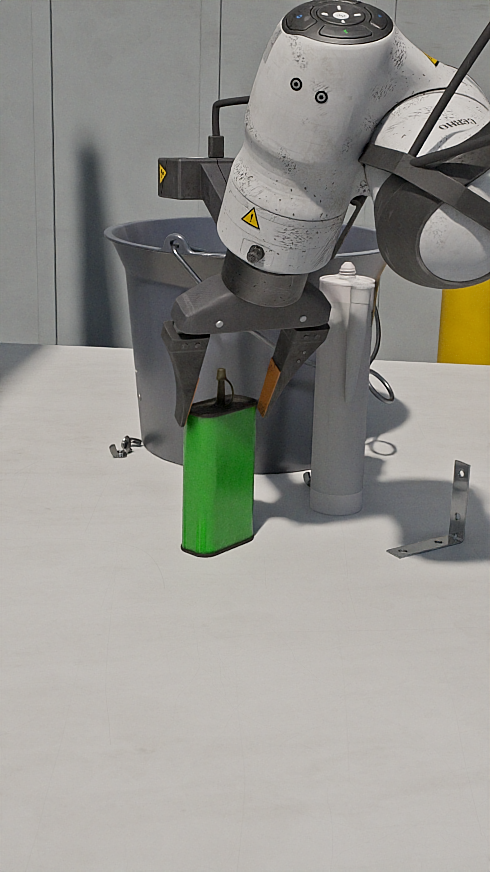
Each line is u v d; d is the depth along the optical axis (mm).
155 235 1359
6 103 2166
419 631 890
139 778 696
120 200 2195
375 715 772
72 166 2186
